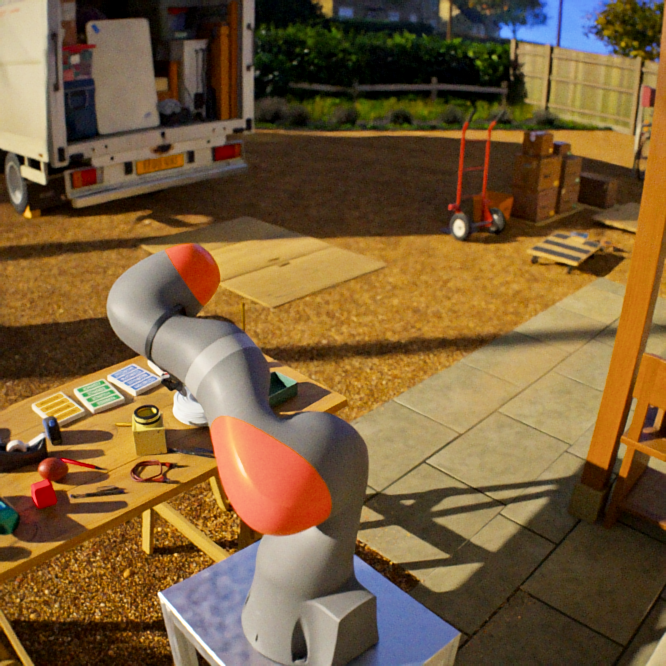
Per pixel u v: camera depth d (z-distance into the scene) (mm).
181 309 1146
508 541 2481
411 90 14963
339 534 1057
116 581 2226
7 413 1813
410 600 1238
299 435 972
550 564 2360
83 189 5536
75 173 5409
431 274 5089
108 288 4686
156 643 1986
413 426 3206
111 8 6622
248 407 996
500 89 15465
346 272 5027
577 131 13601
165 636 2018
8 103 5704
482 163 9327
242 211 6548
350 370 3704
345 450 989
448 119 12664
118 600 2139
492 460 2966
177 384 1733
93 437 1737
